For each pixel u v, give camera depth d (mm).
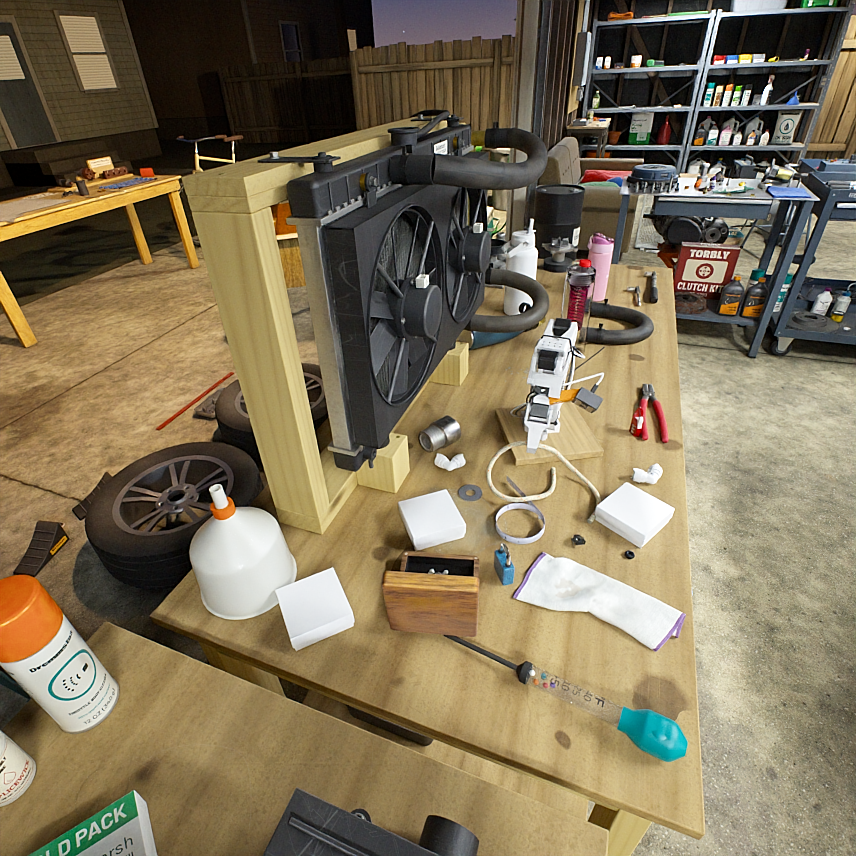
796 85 5691
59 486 2247
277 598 758
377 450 914
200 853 468
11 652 469
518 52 3566
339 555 831
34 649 481
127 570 1687
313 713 568
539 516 872
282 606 717
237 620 739
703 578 1692
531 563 799
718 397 2569
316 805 361
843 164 2666
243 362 704
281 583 758
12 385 3051
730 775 1226
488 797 494
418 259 935
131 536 1709
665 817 522
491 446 1046
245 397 743
